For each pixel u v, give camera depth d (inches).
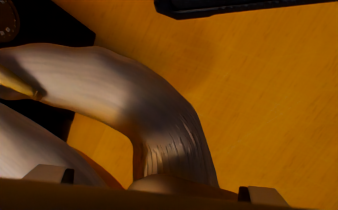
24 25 18.54
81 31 19.73
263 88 20.65
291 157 22.27
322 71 20.04
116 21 19.73
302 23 19.11
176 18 18.74
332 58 19.72
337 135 21.48
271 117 21.32
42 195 2.62
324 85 20.34
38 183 2.76
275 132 21.68
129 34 19.96
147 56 20.38
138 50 20.28
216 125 21.77
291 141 21.84
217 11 18.45
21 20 18.54
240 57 20.04
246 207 2.74
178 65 20.46
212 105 21.28
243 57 20.03
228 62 20.20
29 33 18.51
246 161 22.60
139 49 20.25
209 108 21.36
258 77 20.42
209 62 20.27
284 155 22.25
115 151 22.96
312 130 21.47
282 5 18.16
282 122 21.40
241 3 18.27
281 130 21.60
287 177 22.84
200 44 19.91
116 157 23.13
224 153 22.48
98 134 22.56
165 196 2.76
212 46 19.91
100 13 19.62
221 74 20.50
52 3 19.50
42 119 17.61
